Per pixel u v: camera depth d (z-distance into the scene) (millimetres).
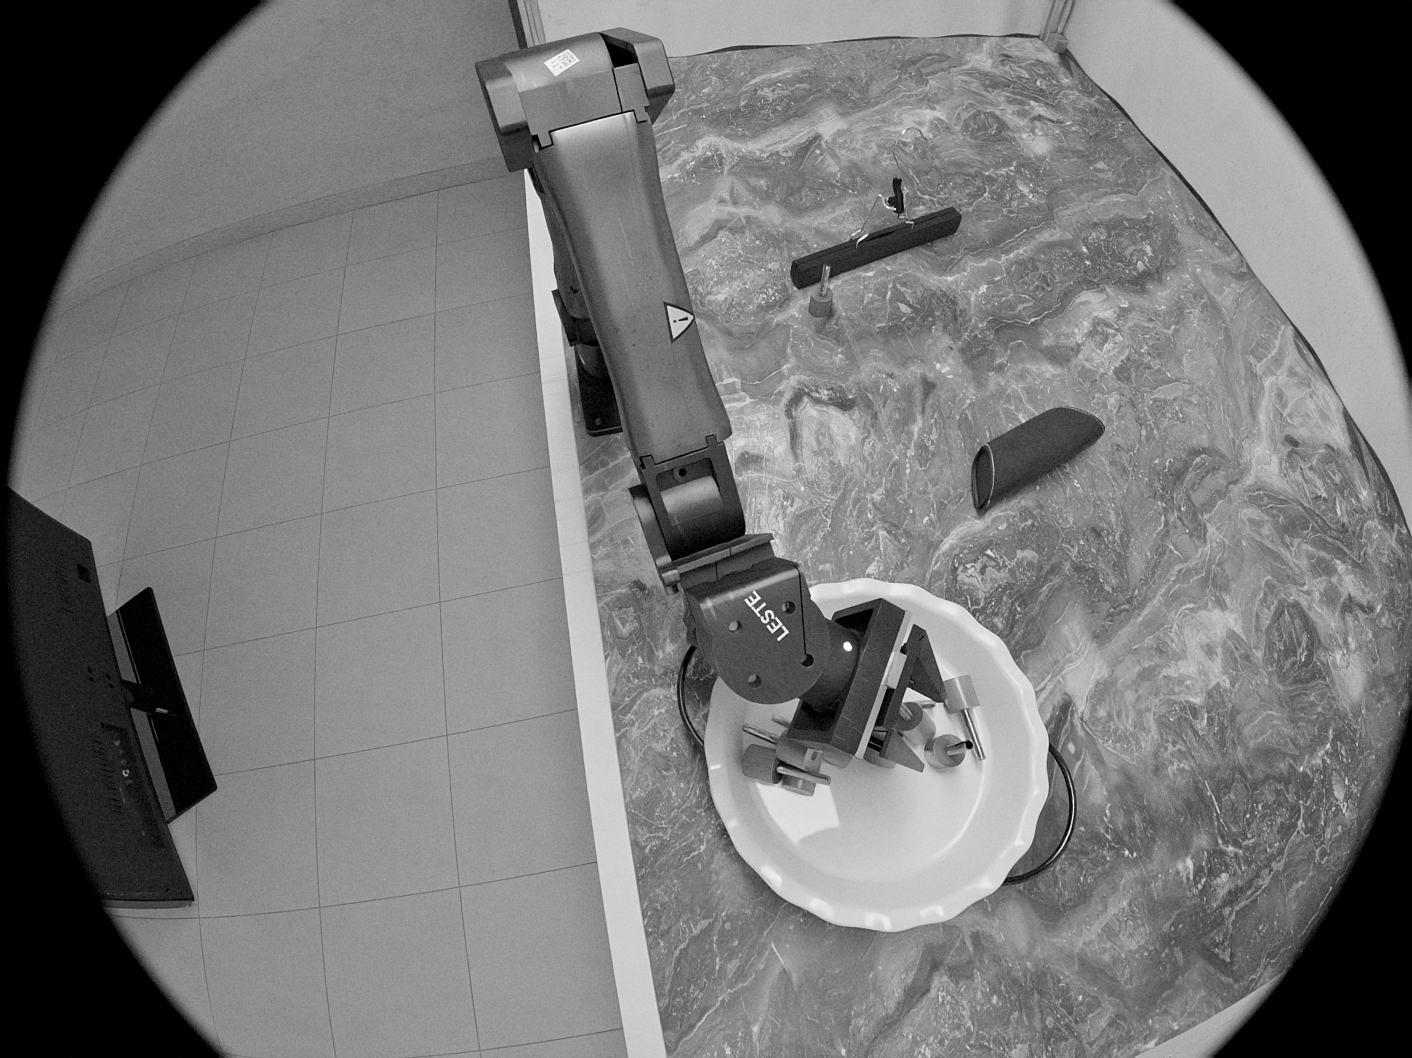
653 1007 459
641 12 914
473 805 1196
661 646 575
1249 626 570
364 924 1103
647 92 272
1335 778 504
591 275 304
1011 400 681
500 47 1601
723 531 369
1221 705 540
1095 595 587
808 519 625
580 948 1091
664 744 540
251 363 1672
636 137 280
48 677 953
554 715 1266
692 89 940
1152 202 828
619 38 284
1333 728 524
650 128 284
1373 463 646
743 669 300
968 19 998
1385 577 586
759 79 950
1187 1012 434
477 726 1259
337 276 1802
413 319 1714
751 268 768
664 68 269
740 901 488
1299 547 603
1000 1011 448
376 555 1418
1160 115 856
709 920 483
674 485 357
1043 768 459
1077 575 596
